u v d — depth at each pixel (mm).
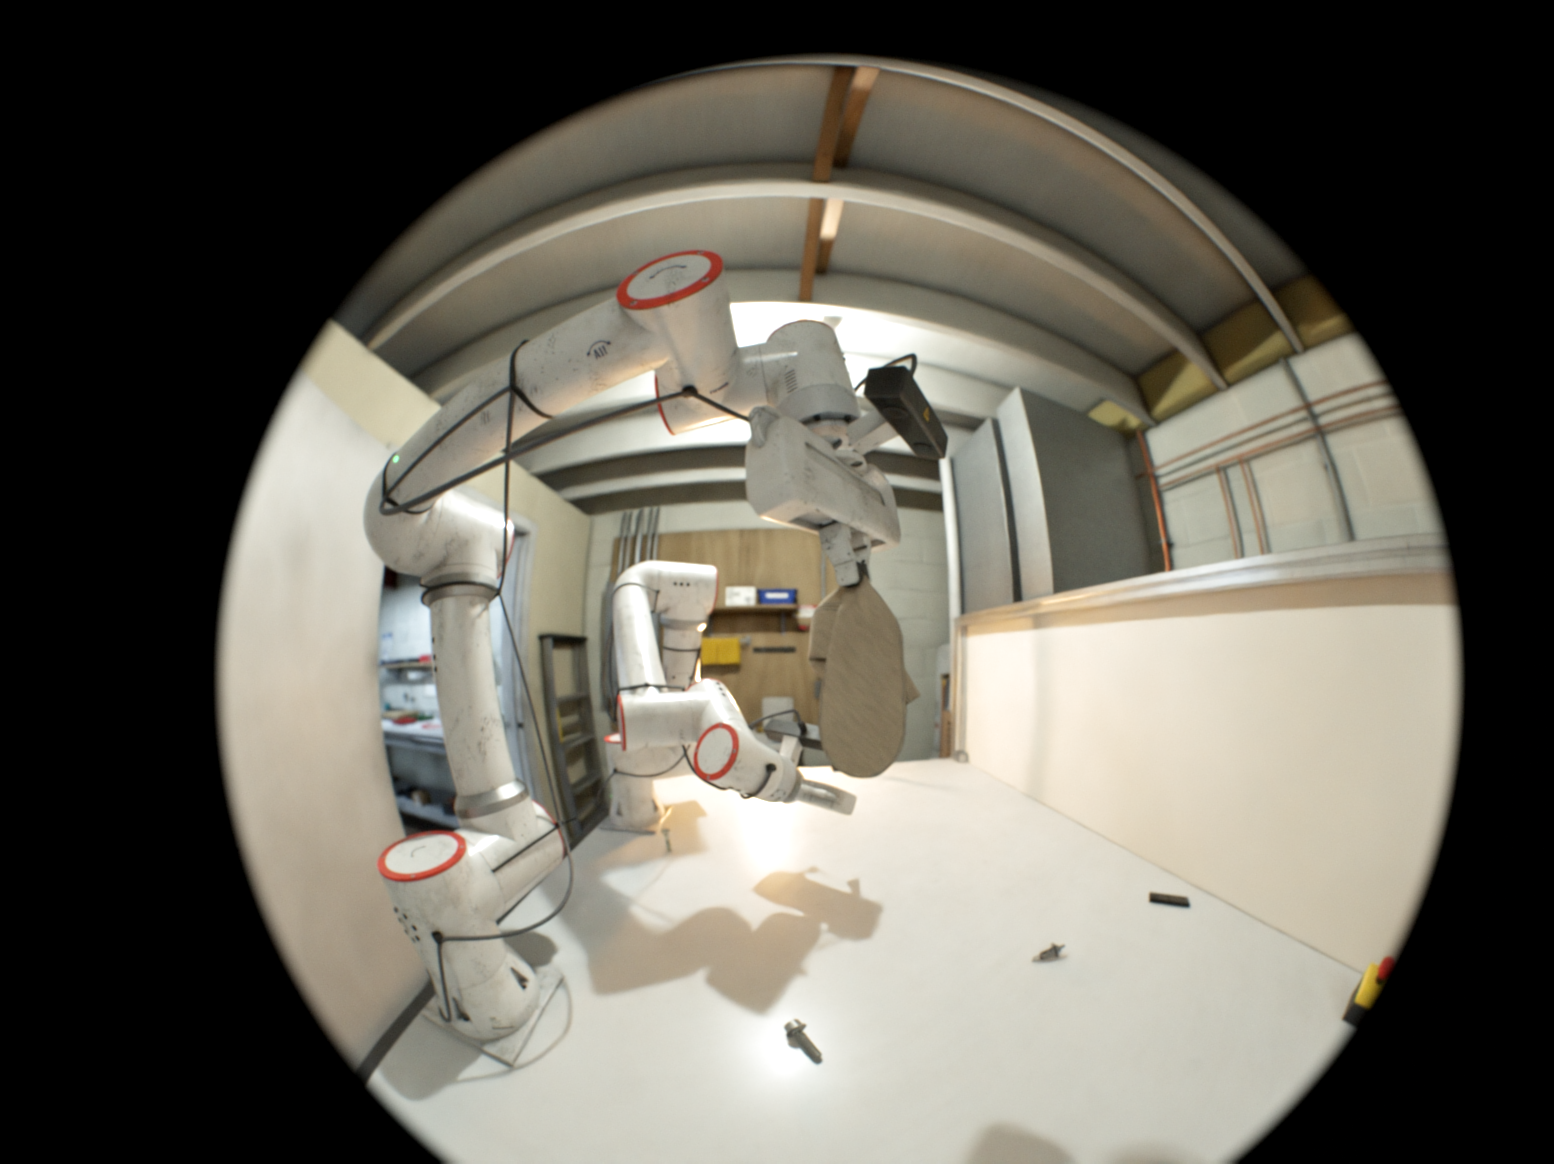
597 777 2011
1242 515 648
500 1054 116
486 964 173
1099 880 492
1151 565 1087
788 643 2332
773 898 544
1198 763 423
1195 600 430
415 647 1799
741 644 2287
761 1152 118
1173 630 488
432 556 219
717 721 480
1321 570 164
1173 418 809
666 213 340
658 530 2169
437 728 1404
